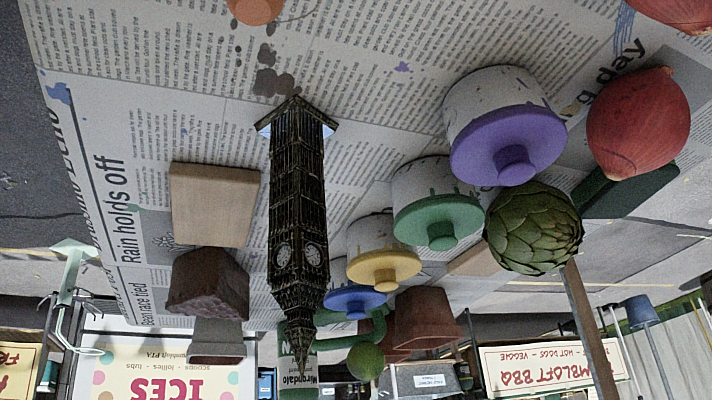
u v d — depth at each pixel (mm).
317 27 238
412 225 350
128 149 312
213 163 339
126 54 237
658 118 247
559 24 248
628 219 2232
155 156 323
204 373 2464
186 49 240
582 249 2558
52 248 1891
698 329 4221
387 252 407
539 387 3209
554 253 348
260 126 298
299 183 260
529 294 3313
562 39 258
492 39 256
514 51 265
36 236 1789
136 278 533
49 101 262
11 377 2014
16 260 1986
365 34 245
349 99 292
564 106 316
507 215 368
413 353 5066
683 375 4277
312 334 225
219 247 459
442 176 341
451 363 3216
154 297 600
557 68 281
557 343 3508
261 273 551
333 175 370
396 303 677
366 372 561
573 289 1130
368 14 233
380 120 314
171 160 330
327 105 295
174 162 328
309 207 259
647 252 2771
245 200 363
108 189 354
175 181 328
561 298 3556
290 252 236
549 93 302
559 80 291
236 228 405
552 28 250
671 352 4472
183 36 232
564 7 237
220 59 250
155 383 2329
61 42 222
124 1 208
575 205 427
